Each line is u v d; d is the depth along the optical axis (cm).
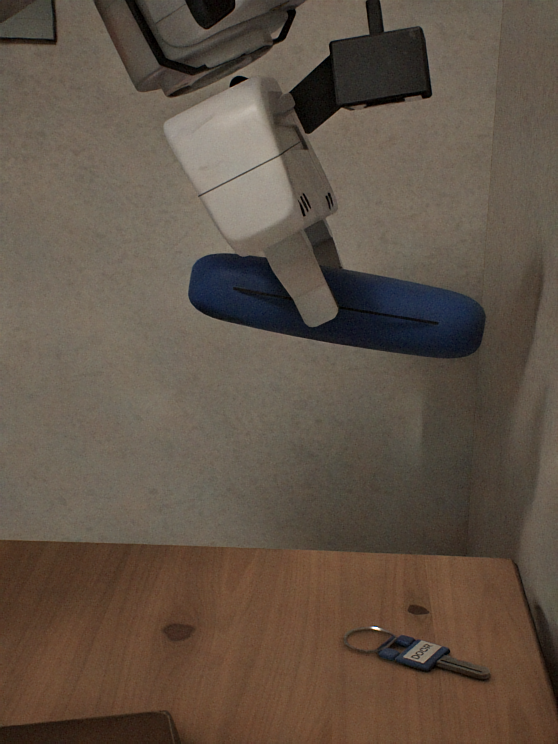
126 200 112.5
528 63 90.0
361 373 115.9
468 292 113.5
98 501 120.3
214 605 69.1
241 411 117.3
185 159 60.9
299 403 116.9
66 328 115.9
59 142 111.4
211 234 113.0
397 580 72.5
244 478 119.1
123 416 117.9
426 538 120.0
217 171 60.6
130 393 117.3
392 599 70.3
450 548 120.1
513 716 59.5
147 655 63.9
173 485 119.6
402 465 118.1
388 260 113.0
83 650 64.3
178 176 111.7
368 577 72.8
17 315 115.7
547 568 74.6
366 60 65.3
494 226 106.1
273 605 69.3
